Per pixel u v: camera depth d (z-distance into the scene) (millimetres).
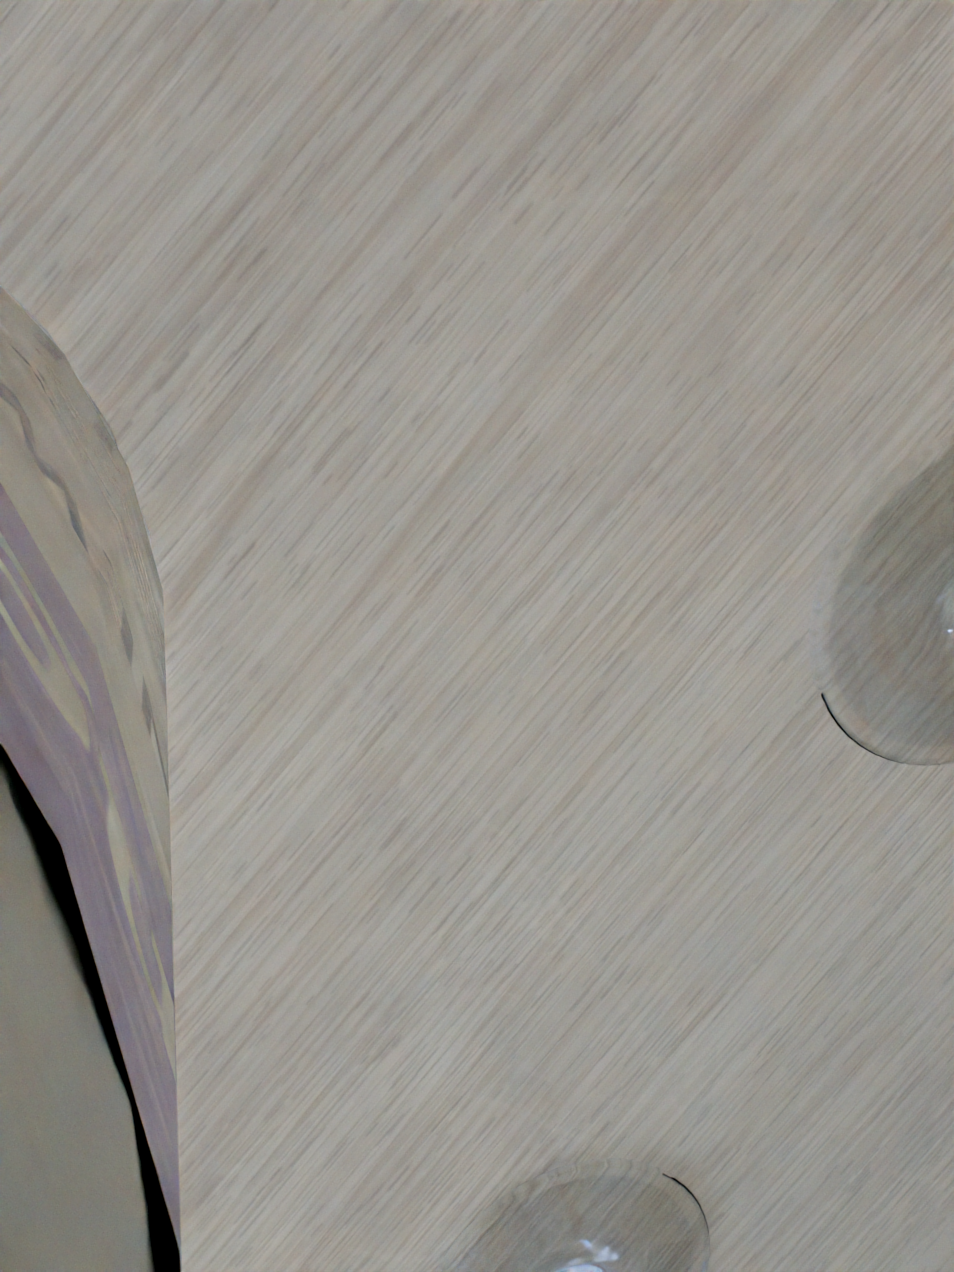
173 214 406
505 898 492
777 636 491
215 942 470
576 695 478
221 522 433
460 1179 519
